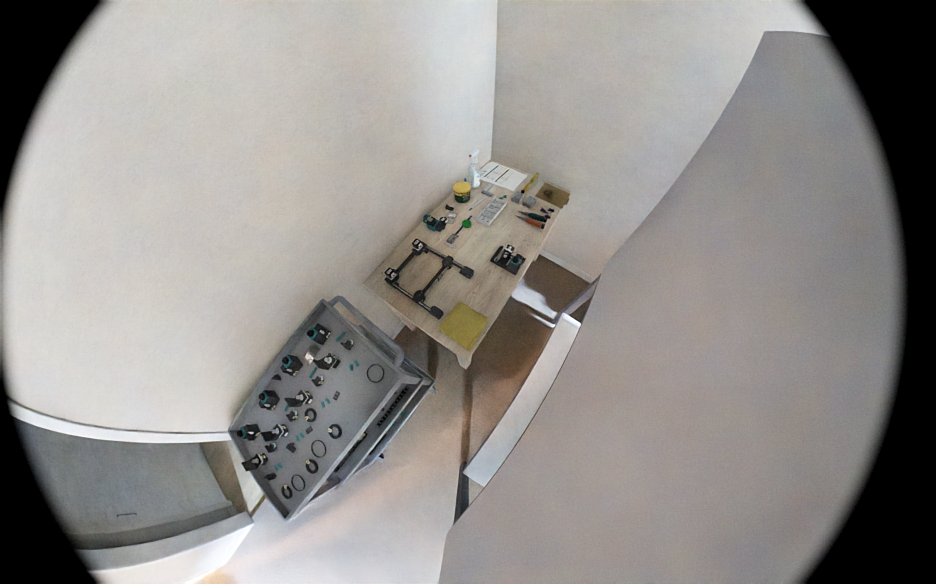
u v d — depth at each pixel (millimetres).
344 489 1098
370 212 789
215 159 270
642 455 178
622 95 577
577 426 377
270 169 397
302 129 404
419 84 585
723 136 203
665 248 385
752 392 83
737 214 166
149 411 249
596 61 526
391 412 896
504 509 366
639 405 245
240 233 410
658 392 221
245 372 584
